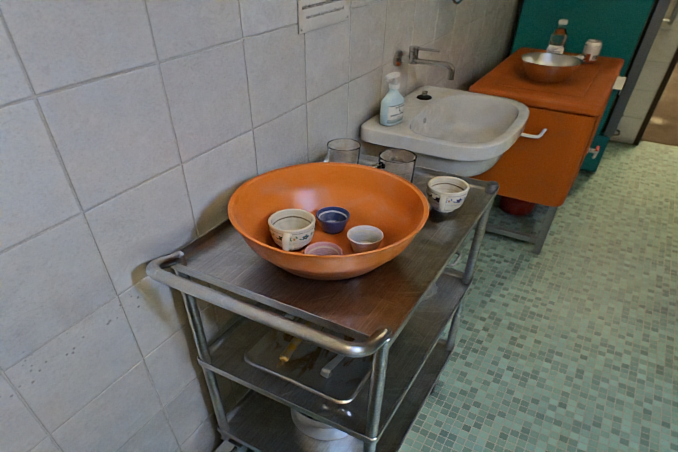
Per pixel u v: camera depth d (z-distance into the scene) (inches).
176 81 31.21
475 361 66.14
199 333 39.56
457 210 41.93
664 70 115.78
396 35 56.70
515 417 58.90
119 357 35.71
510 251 87.55
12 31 22.09
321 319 29.75
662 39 112.49
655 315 74.04
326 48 44.91
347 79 50.38
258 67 37.62
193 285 29.98
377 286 33.38
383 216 38.60
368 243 34.86
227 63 34.58
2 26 21.68
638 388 62.67
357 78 52.23
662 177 112.60
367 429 35.44
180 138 33.24
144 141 30.71
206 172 36.75
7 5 21.56
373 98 57.37
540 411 59.64
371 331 29.83
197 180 36.20
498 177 80.92
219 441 54.41
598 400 61.07
